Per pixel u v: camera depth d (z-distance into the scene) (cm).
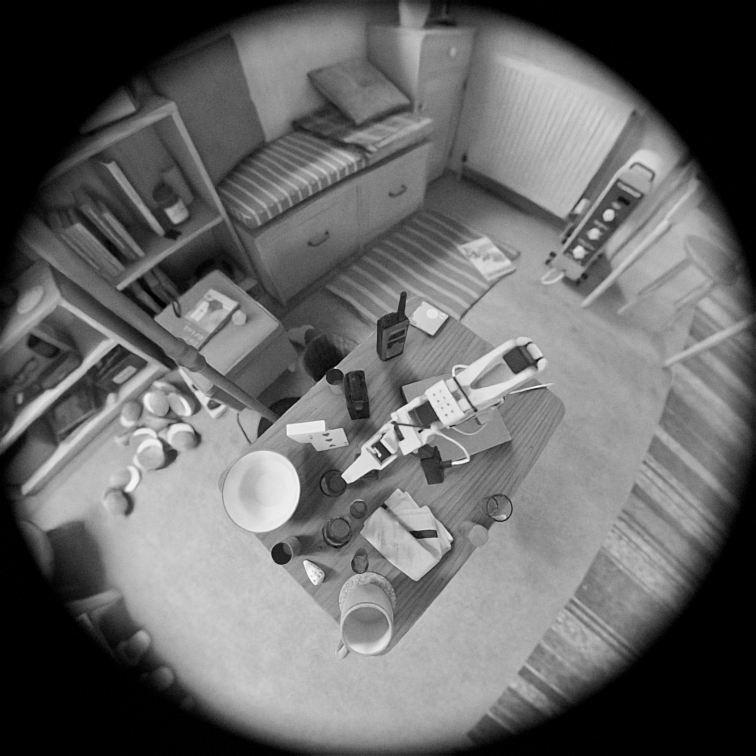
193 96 65.1
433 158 152.4
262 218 87.9
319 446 50.1
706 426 105.1
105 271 74.3
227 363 76.7
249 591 82.7
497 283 135.3
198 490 95.4
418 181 134.7
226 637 76.2
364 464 38.7
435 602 82.4
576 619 78.0
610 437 104.4
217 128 77.3
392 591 42.4
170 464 98.7
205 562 85.6
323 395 56.5
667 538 87.0
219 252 128.8
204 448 101.7
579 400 110.9
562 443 103.6
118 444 94.9
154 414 106.5
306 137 105.2
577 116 100.5
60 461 92.0
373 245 144.5
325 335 95.1
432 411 34.7
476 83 124.9
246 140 90.0
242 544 88.7
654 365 118.2
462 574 85.9
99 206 66.3
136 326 32.3
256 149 102.9
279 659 74.3
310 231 107.1
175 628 76.1
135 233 86.8
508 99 115.0
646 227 162.8
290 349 96.1
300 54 88.4
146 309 110.7
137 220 88.8
